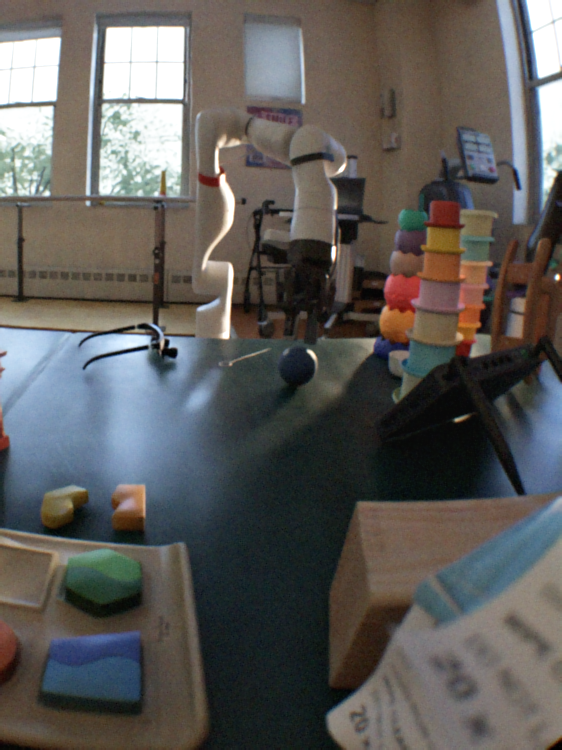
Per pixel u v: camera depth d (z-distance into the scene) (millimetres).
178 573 258
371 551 185
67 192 3780
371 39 3499
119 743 129
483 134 2051
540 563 53
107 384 673
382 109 3325
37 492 376
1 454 439
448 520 196
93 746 126
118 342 896
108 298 3777
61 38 3636
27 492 374
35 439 483
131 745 128
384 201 3609
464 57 2665
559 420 438
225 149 3681
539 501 188
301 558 287
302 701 157
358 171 3642
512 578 71
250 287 3712
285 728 141
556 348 1826
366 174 3641
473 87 2613
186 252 3787
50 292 3796
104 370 734
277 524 335
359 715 92
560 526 70
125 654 178
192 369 751
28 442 474
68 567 246
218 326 1201
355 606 170
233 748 132
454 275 522
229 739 138
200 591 258
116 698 148
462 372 355
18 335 916
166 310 3438
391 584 158
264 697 164
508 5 2120
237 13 3542
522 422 457
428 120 3118
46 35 3746
